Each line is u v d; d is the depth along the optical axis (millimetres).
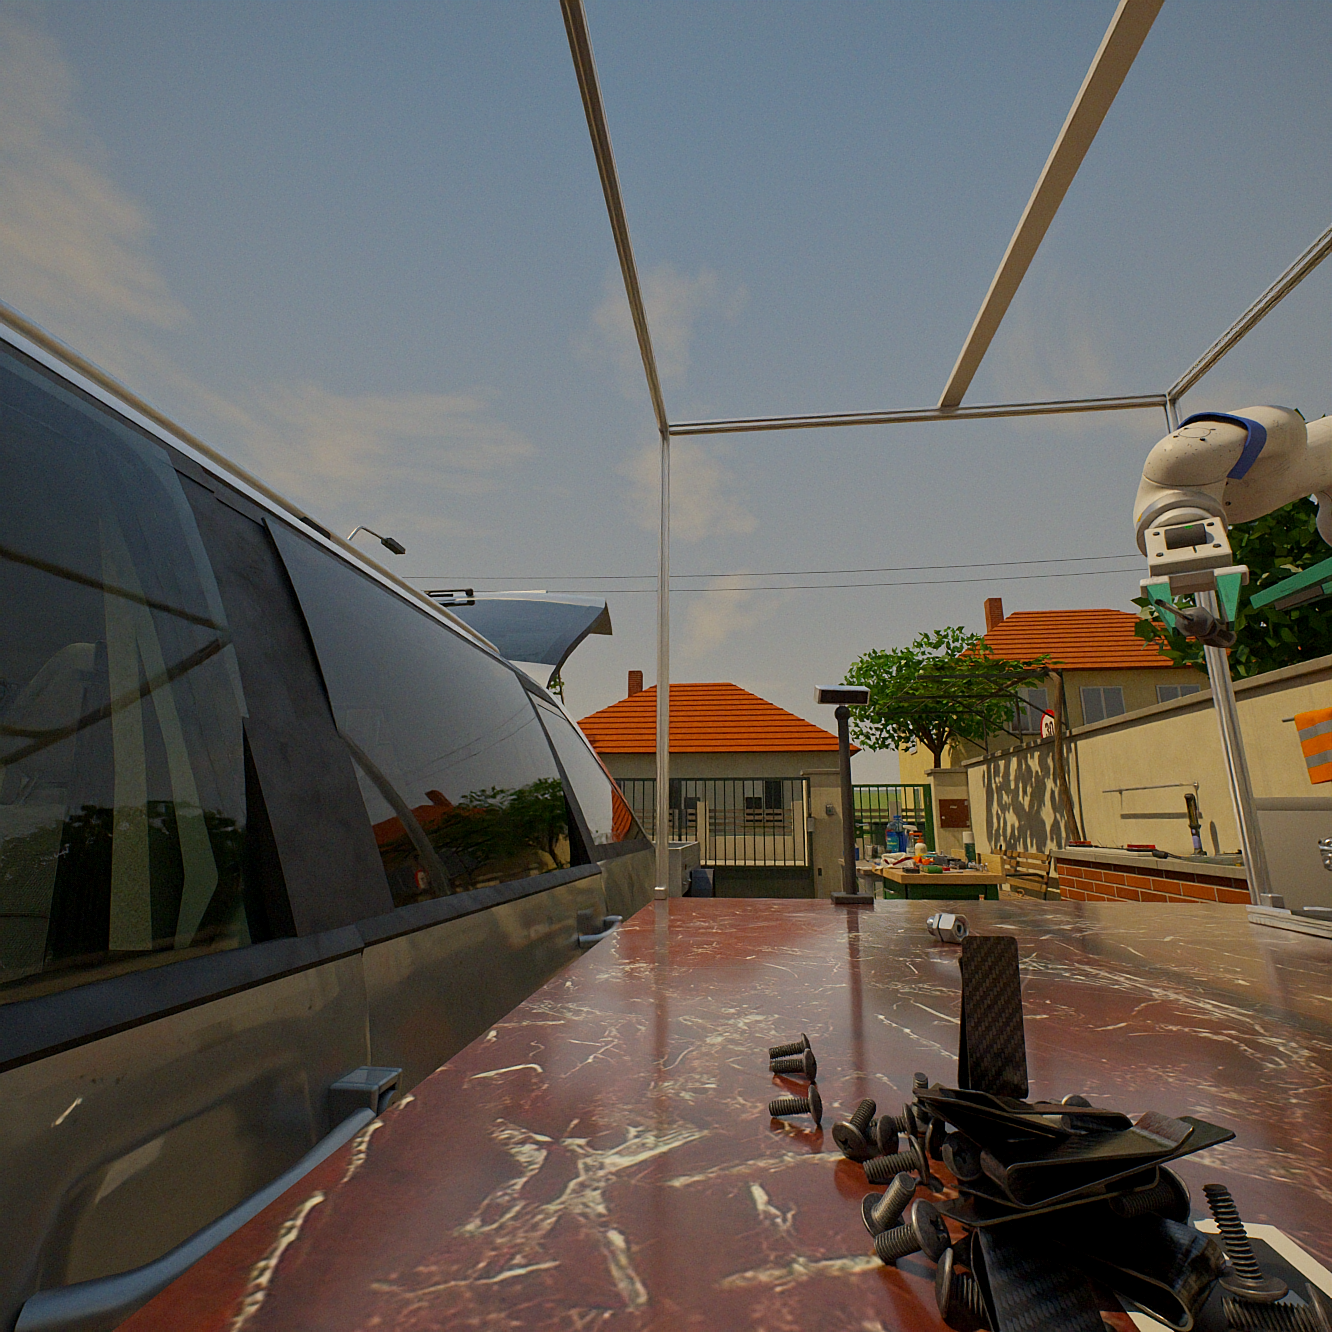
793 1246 198
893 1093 309
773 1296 177
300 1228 207
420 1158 248
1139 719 4320
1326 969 581
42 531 861
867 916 897
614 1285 181
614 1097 304
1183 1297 166
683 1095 306
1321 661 2918
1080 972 558
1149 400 1212
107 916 585
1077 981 527
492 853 1442
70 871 563
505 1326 167
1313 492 766
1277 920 807
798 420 1284
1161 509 701
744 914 920
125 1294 279
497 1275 185
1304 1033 404
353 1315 171
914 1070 337
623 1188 228
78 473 664
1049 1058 355
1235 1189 232
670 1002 466
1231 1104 301
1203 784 3724
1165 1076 332
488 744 1127
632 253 904
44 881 673
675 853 5487
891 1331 166
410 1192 226
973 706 7225
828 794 7971
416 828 1639
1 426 582
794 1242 199
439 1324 168
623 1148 256
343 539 1095
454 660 1393
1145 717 4254
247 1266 190
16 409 534
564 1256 193
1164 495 711
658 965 588
